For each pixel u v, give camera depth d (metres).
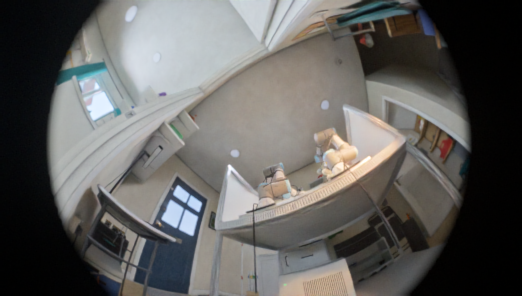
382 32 1.298
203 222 1.977
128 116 0.365
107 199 0.242
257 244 0.796
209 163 2.381
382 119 1.527
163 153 0.934
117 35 0.655
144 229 0.327
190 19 0.996
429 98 0.412
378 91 1.343
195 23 1.050
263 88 1.678
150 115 0.507
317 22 0.510
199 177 2.579
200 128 1.960
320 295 0.238
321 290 0.260
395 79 1.012
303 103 1.816
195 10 0.923
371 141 0.668
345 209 0.593
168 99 0.692
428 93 0.433
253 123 1.971
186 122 1.141
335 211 0.578
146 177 1.121
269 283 0.832
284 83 1.645
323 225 0.705
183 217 1.682
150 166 1.016
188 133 1.210
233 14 1.051
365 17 0.214
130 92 1.403
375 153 0.659
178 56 1.289
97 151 0.185
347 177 0.410
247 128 2.013
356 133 0.853
